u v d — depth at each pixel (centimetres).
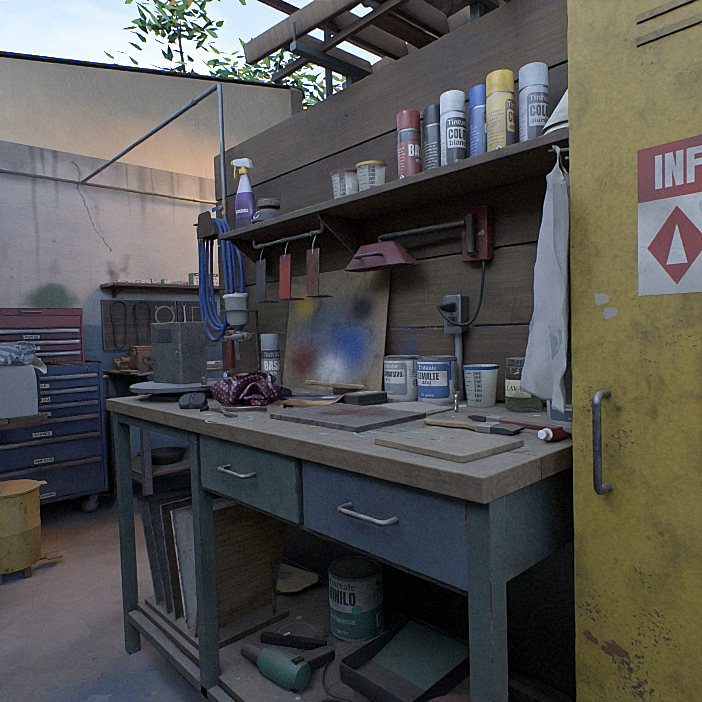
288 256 182.0
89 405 330.7
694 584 72.2
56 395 318.1
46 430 314.8
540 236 91.2
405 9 157.5
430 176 130.8
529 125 121.3
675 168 71.1
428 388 142.9
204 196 432.9
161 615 174.5
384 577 183.5
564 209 81.6
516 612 146.6
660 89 71.9
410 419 118.7
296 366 199.3
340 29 165.2
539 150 112.5
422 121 157.3
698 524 71.4
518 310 138.0
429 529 82.6
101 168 335.7
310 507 104.4
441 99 135.2
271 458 113.4
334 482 98.7
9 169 341.5
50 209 357.6
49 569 255.0
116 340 385.5
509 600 148.0
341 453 94.0
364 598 158.1
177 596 171.6
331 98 185.5
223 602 162.5
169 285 388.2
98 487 334.9
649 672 77.0
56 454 318.5
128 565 183.4
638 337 75.6
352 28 160.2
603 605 81.3
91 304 375.8
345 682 138.7
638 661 78.0
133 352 343.3
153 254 405.2
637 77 73.9
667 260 72.4
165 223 411.3
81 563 260.6
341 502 97.5
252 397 152.3
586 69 78.8
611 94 76.5
